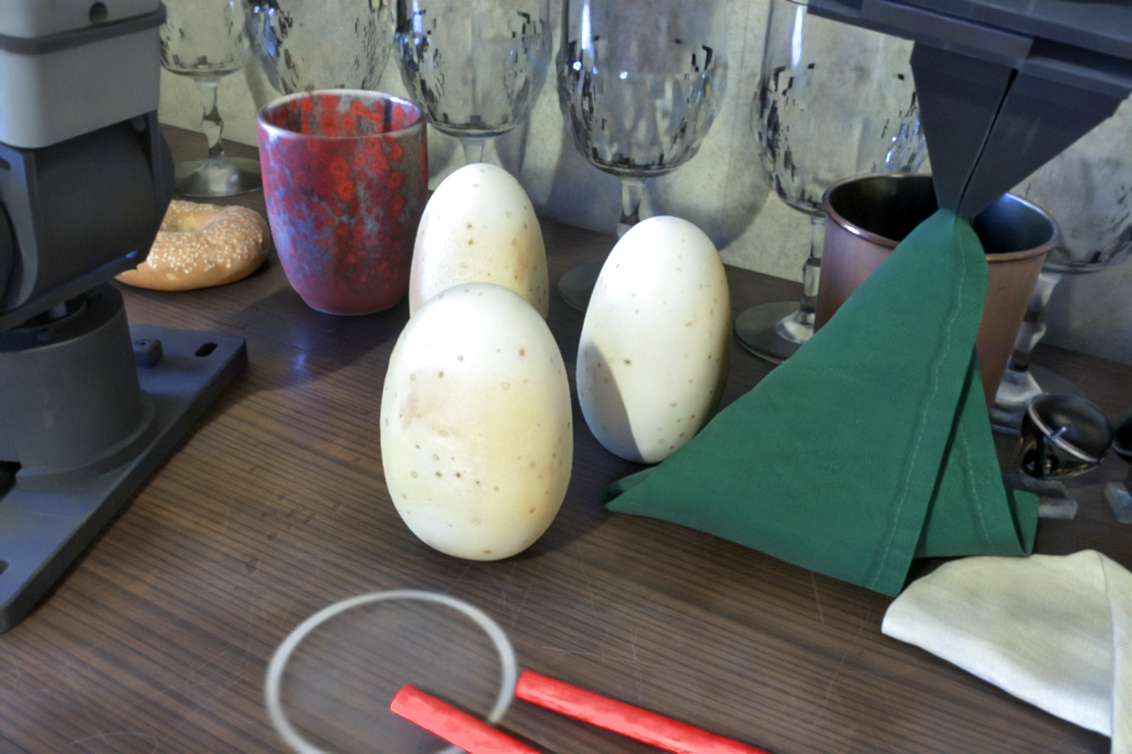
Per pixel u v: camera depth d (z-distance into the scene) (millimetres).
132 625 343
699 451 375
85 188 338
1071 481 436
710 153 620
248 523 390
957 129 298
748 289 583
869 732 317
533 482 343
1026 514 395
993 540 361
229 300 546
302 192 490
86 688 319
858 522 359
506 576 371
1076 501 424
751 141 604
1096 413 393
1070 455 394
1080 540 402
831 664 341
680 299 383
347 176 485
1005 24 241
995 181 313
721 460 371
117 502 392
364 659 334
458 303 332
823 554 366
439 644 341
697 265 386
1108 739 319
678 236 386
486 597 361
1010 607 357
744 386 492
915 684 335
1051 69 249
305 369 488
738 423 370
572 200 680
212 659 332
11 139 306
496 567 375
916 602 355
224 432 441
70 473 386
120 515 391
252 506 399
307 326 525
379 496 408
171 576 364
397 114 539
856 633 354
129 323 498
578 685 329
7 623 337
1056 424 392
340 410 459
